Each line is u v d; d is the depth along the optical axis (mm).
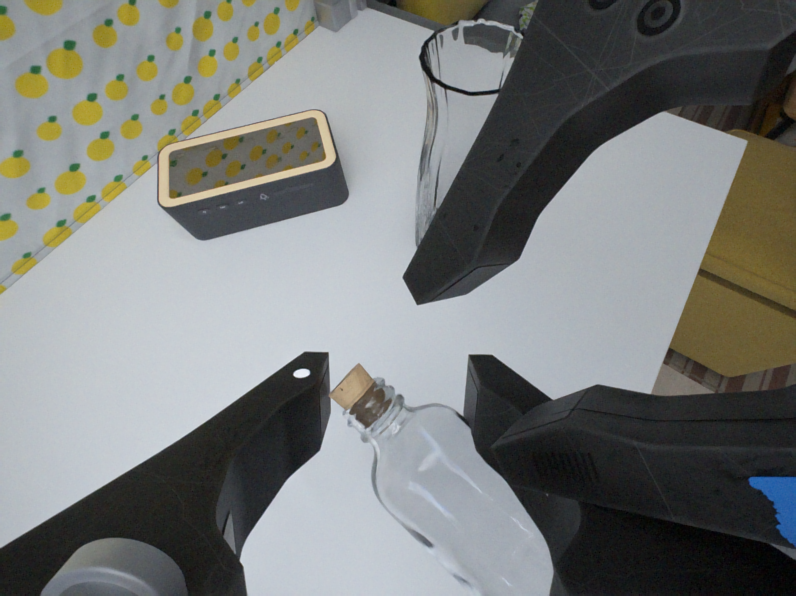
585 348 331
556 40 64
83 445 317
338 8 531
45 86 335
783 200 717
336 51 532
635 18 56
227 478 74
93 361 349
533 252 376
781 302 669
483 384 108
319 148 370
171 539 60
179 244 402
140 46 382
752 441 53
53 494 302
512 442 77
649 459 60
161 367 343
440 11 813
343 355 340
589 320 342
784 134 1090
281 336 351
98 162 402
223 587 53
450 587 263
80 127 373
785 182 733
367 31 549
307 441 108
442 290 88
